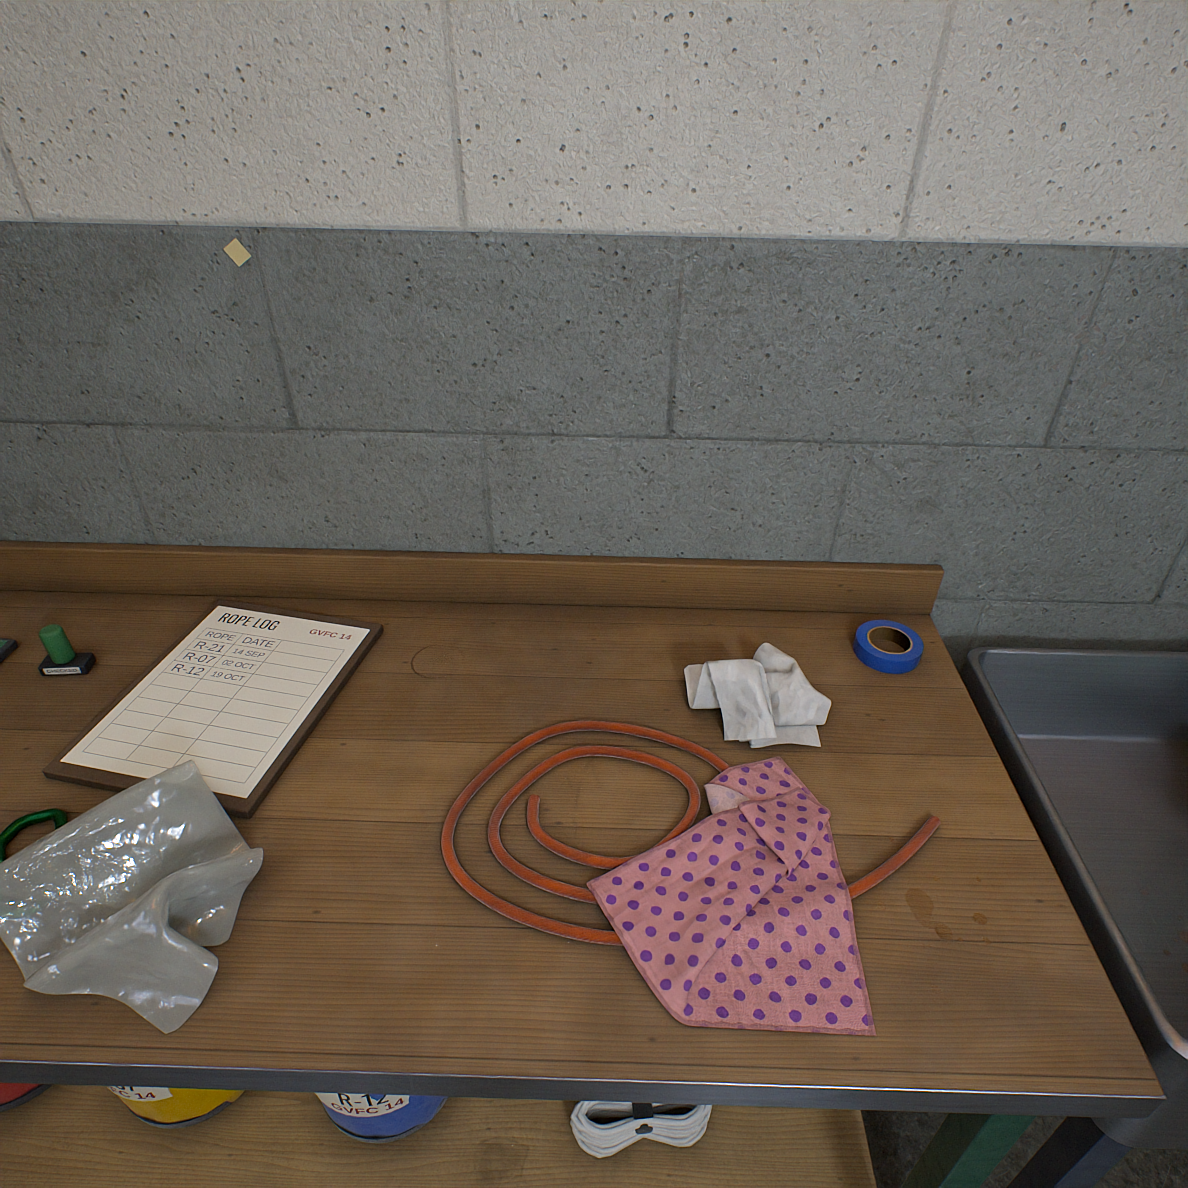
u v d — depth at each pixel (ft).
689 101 2.411
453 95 2.424
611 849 2.470
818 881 2.370
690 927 2.205
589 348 2.867
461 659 3.174
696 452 3.101
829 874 2.393
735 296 2.748
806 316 2.783
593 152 2.498
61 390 3.009
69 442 3.139
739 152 2.488
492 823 2.498
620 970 2.160
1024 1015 2.080
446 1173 3.678
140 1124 3.818
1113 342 2.811
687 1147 3.777
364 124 2.467
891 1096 1.965
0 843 2.415
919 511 3.237
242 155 2.525
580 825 2.540
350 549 3.408
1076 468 3.106
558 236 2.653
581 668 3.142
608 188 2.557
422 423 3.055
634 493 3.215
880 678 3.123
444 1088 1.996
